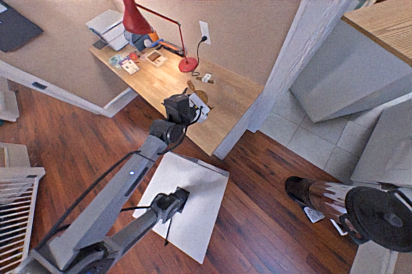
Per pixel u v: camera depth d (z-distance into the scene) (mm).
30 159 1671
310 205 760
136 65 885
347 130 1193
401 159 794
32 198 1337
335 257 849
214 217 485
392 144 906
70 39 1096
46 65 1075
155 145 254
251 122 1144
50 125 1906
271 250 914
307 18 336
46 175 1517
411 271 627
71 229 165
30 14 891
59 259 146
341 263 833
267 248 922
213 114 645
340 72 893
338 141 1163
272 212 1010
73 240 157
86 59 1247
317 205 681
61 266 142
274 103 722
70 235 161
